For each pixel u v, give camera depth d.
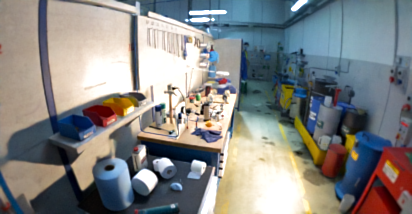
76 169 0.884
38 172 0.637
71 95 0.839
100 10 0.941
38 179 0.633
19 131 0.551
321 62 4.110
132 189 0.981
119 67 1.218
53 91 0.724
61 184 0.770
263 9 8.800
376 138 1.410
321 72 4.115
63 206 0.763
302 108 3.777
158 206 0.939
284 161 2.569
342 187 1.671
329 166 2.045
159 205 0.947
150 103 1.257
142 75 1.447
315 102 2.767
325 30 3.740
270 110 4.929
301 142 3.113
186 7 9.889
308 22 5.000
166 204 0.958
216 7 9.455
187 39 2.337
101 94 1.071
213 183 1.227
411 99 1.105
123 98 1.100
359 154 1.437
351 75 2.635
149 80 1.568
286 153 2.784
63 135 0.726
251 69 9.567
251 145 3.089
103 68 1.062
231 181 2.204
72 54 0.810
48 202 0.671
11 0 0.414
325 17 3.654
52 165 0.723
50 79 0.702
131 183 1.019
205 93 2.790
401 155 0.892
